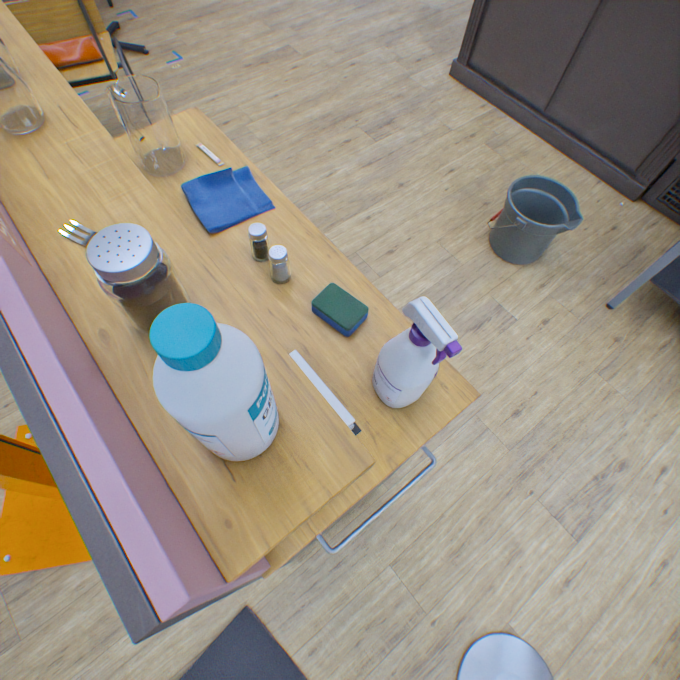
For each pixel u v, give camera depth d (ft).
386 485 5.050
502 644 4.315
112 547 0.760
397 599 4.509
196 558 0.925
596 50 6.689
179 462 1.144
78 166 1.644
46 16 5.109
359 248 6.706
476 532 4.853
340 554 4.684
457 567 4.677
